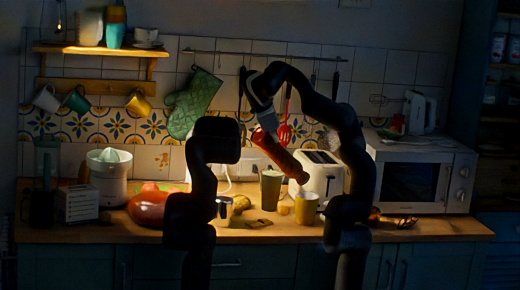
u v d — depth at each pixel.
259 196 3.360
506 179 3.549
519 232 3.504
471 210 3.473
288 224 3.082
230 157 2.549
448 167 3.279
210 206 2.580
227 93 3.400
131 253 2.859
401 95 3.600
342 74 3.502
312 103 2.692
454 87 3.619
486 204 3.454
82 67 3.220
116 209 3.048
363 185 2.717
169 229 2.600
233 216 3.105
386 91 3.576
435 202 3.311
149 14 3.237
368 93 3.557
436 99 3.649
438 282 3.225
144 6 3.223
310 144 3.555
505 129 3.770
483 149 3.522
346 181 3.460
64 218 2.827
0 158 3.248
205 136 2.560
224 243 2.915
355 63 3.503
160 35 3.262
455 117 3.606
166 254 2.893
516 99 3.512
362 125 3.592
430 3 3.521
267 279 3.021
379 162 3.194
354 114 2.760
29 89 3.191
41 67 3.152
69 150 3.301
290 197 3.388
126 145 3.355
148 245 2.866
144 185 3.236
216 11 3.301
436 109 3.663
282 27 3.388
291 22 3.391
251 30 3.359
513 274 3.620
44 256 2.782
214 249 2.933
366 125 3.596
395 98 3.596
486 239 3.194
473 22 3.463
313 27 3.421
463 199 3.301
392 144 3.277
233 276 2.983
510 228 3.525
